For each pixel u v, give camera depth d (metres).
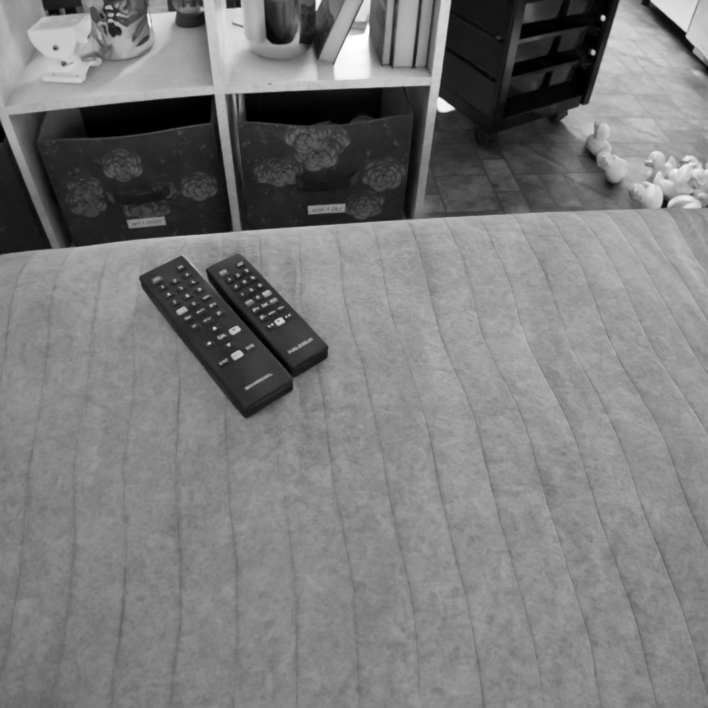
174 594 0.397
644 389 0.516
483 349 0.539
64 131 1.181
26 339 0.512
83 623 0.379
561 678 0.373
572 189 1.544
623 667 0.378
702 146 1.734
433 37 0.998
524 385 0.517
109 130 1.335
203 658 0.372
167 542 0.419
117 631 0.378
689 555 0.425
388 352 0.532
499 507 0.448
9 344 0.509
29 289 0.543
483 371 0.524
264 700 0.359
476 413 0.498
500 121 1.519
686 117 1.836
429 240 0.608
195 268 0.558
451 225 0.627
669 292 0.592
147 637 0.378
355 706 0.360
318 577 0.410
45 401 0.483
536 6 1.348
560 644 0.387
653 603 0.404
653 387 0.516
